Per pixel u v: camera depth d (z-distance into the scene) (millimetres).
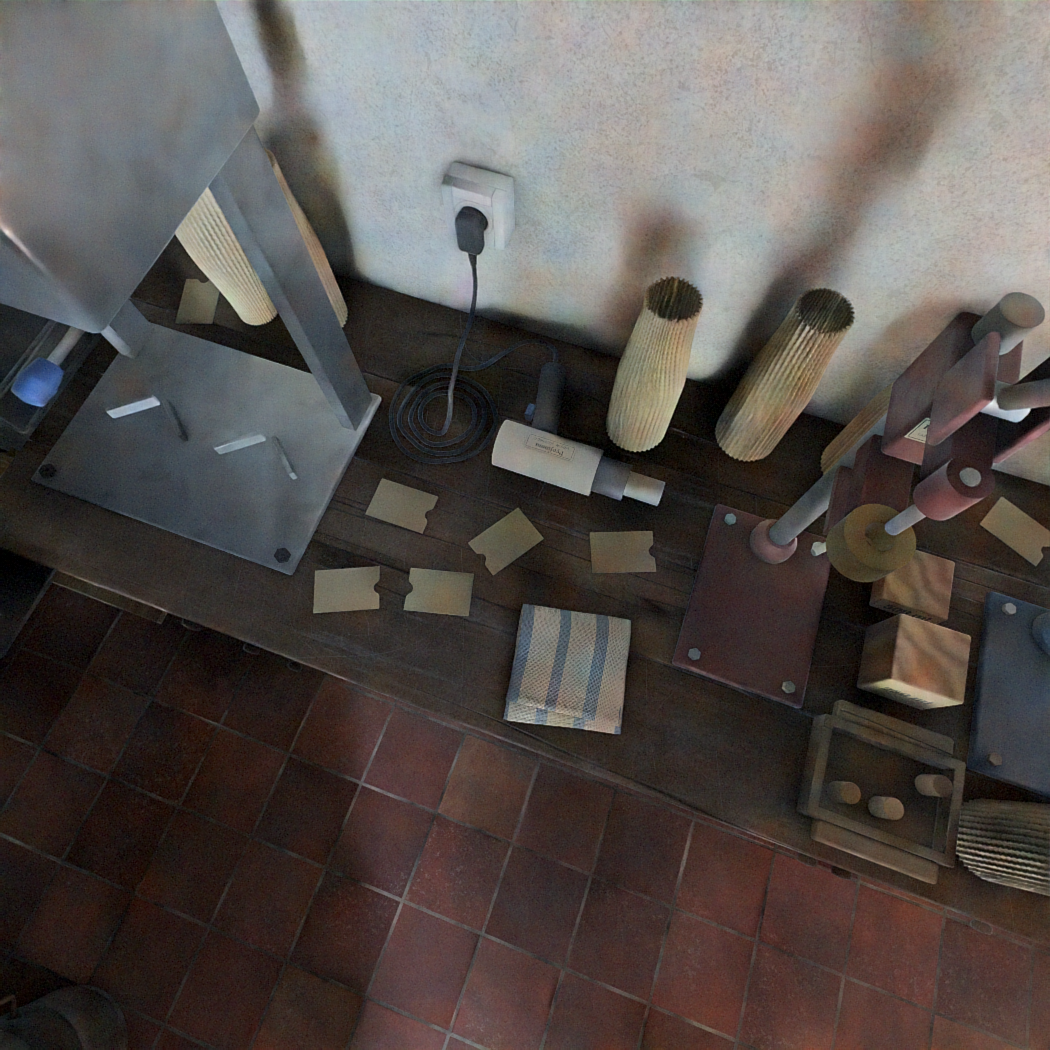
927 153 591
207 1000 1430
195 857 1531
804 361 735
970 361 427
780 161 646
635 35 587
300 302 707
